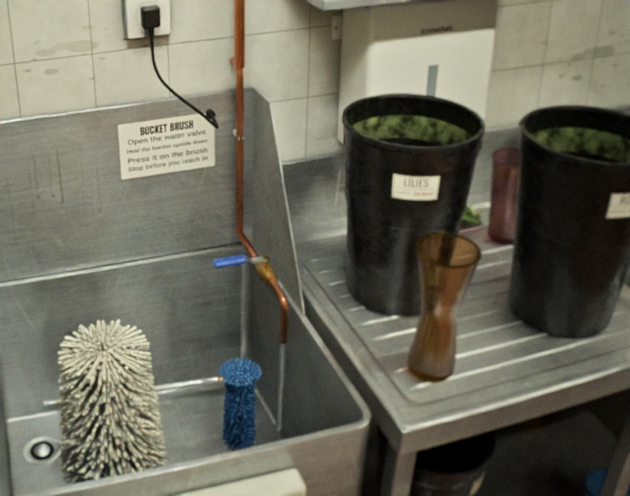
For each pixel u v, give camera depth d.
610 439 1.916
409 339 1.353
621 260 1.233
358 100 1.446
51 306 1.664
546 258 1.277
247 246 1.607
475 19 1.491
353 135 1.326
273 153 1.516
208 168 1.629
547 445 1.929
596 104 1.794
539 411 1.203
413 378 1.261
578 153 1.382
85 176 1.579
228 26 1.529
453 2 1.468
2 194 1.557
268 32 1.551
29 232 1.601
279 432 1.661
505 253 1.572
